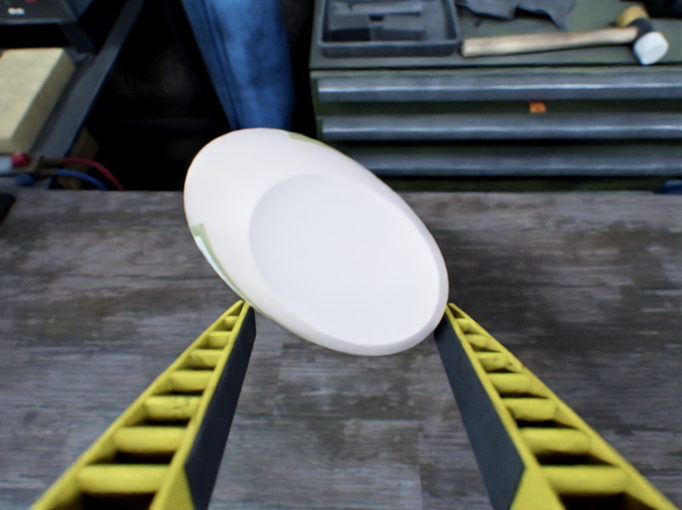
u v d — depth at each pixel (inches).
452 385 4.76
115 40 30.26
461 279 14.39
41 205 16.95
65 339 13.87
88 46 28.71
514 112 25.71
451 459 11.53
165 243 15.71
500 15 24.89
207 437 3.42
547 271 14.41
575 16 25.39
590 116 25.83
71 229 16.25
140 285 14.82
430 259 4.18
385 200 3.89
